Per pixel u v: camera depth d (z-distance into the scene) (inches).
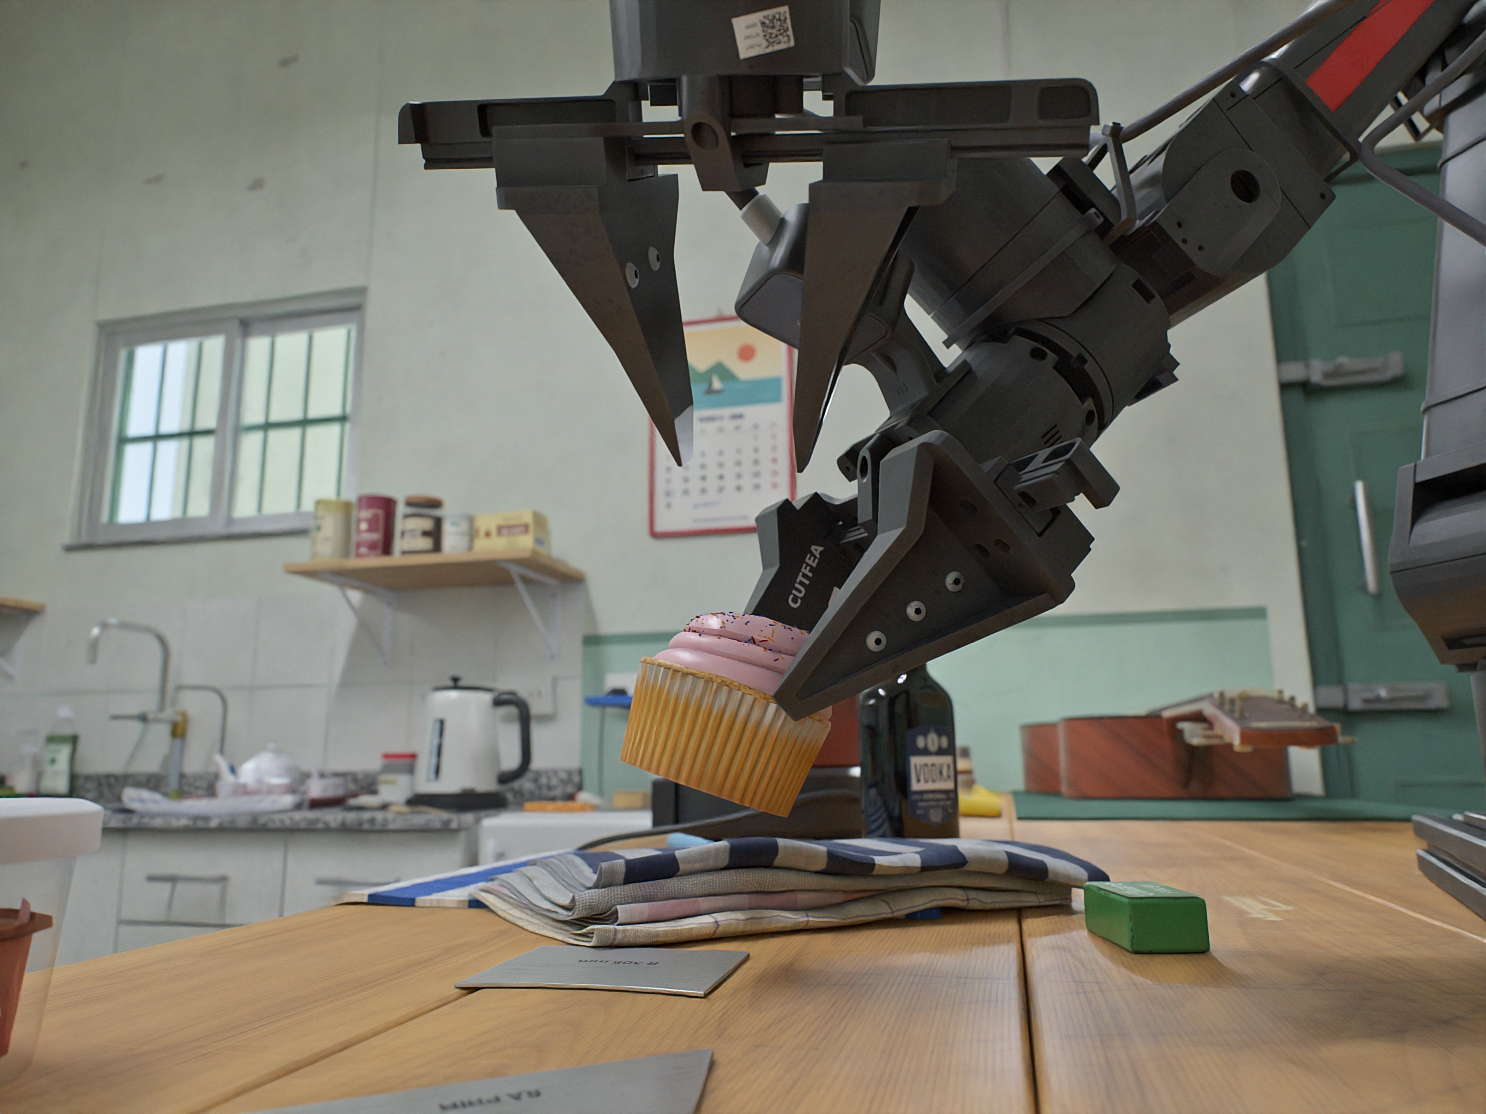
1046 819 39.20
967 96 9.38
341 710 88.34
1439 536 16.45
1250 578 72.76
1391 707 70.03
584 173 9.56
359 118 99.56
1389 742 70.58
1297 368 74.37
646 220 10.54
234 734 90.49
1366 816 37.32
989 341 14.05
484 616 86.64
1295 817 37.23
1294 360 75.72
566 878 16.19
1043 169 81.86
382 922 15.96
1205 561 73.69
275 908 65.82
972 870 16.18
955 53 85.51
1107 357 13.61
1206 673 72.34
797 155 9.80
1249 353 75.51
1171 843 28.66
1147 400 76.69
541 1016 9.94
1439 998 10.26
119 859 69.28
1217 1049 8.57
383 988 11.26
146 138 105.85
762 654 11.46
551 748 83.08
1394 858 23.91
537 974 11.60
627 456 86.20
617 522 85.35
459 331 92.43
